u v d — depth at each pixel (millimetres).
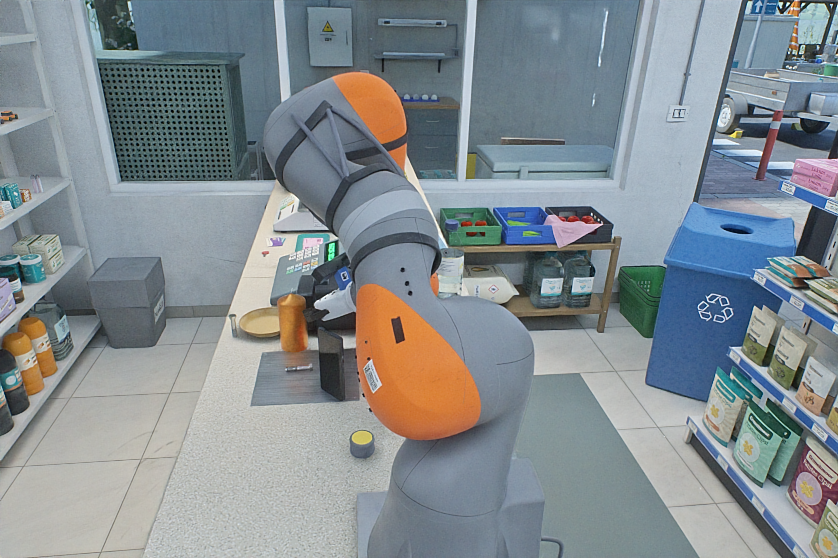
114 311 2978
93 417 2590
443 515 774
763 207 5700
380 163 833
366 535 946
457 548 792
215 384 1336
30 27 2527
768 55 13784
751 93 8761
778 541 2011
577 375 2984
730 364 2658
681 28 3037
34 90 2801
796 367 2038
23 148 2909
